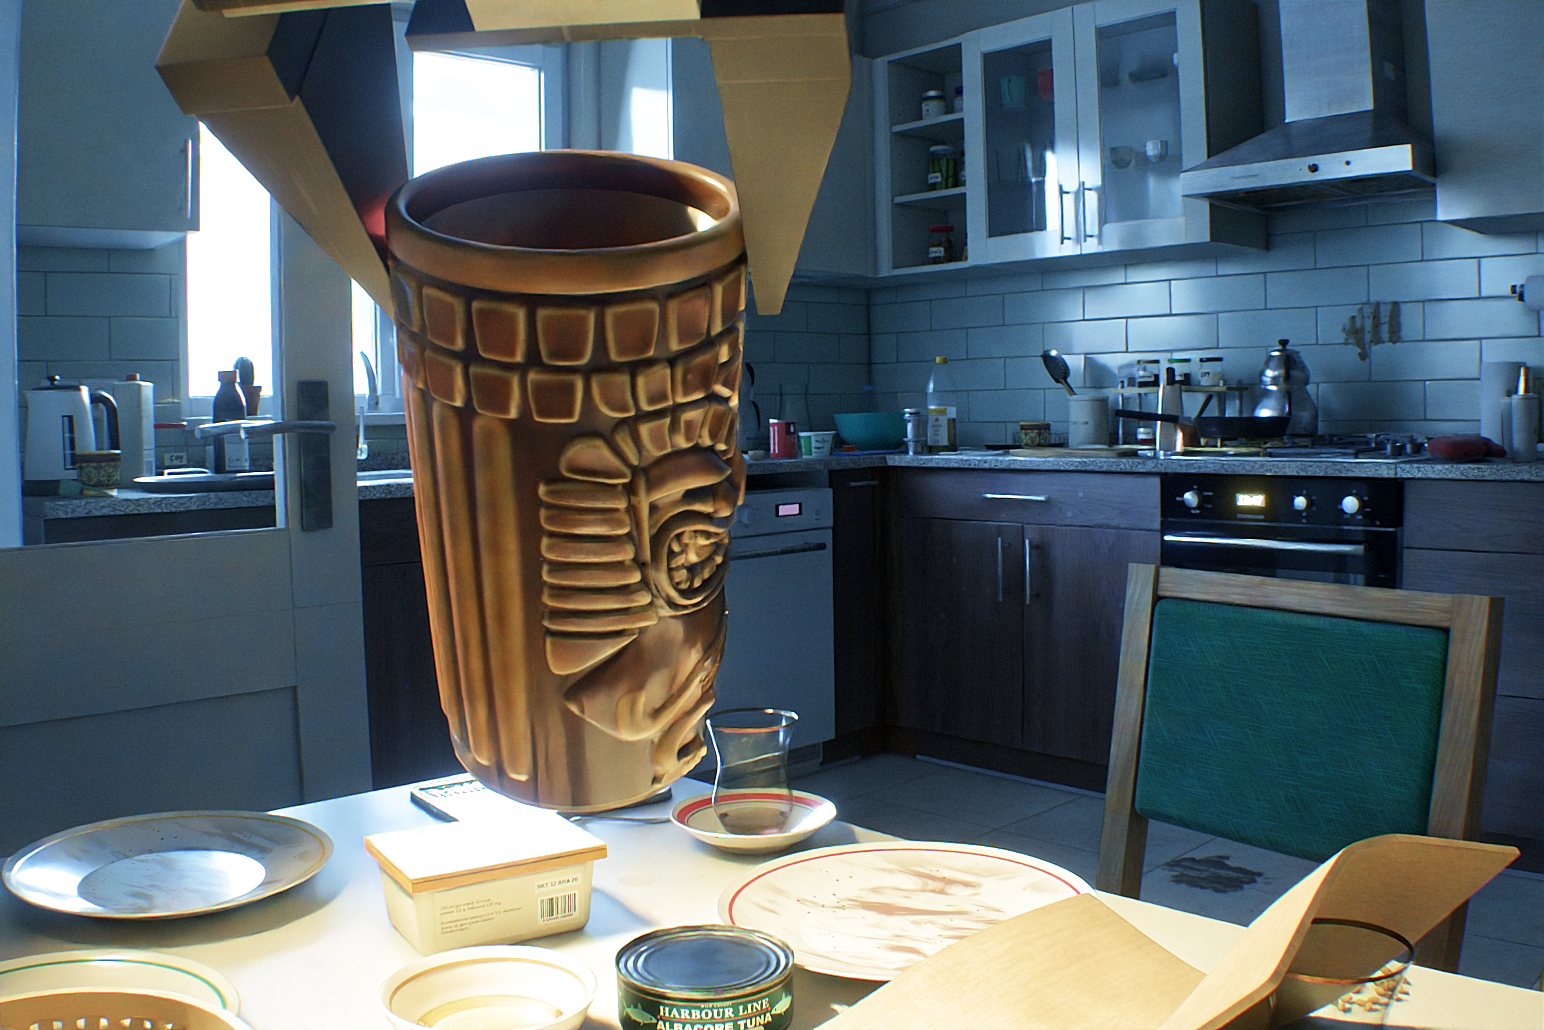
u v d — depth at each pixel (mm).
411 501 2901
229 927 736
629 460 290
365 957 700
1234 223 3470
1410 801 1099
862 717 3878
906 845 829
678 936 660
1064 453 3506
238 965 682
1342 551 2818
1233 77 3472
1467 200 2881
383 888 745
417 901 692
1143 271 3905
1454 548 2713
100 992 473
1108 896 774
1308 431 3323
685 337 283
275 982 662
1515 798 2617
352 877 829
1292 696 1211
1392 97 3205
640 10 226
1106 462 3318
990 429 4351
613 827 938
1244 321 3672
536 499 291
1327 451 2960
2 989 603
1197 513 3147
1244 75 3515
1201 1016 416
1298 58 3256
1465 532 2694
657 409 288
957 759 3841
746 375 3888
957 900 766
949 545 3750
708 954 637
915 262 4303
